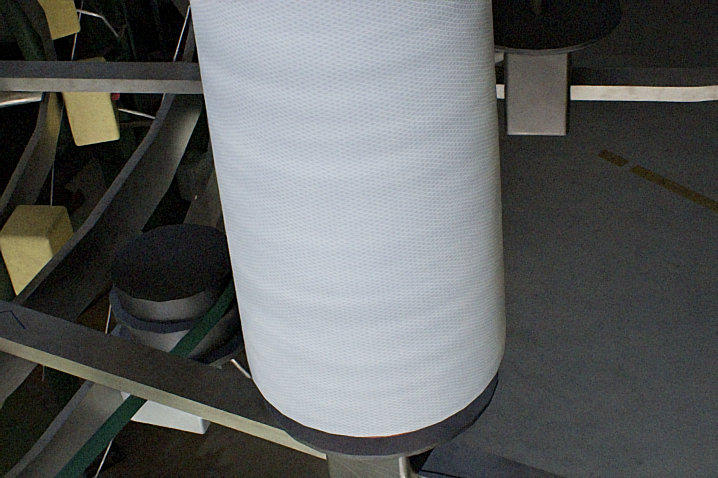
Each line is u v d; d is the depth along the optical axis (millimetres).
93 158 4590
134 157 619
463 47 291
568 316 3694
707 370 3470
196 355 576
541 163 4344
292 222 310
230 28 283
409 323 328
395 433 353
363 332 328
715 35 4972
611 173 4264
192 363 452
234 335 586
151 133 636
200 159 4010
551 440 3305
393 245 311
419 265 318
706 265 3834
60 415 585
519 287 3818
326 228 308
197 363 451
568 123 594
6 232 700
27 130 3250
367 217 305
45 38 877
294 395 352
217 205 754
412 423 351
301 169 298
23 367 542
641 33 5031
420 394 345
